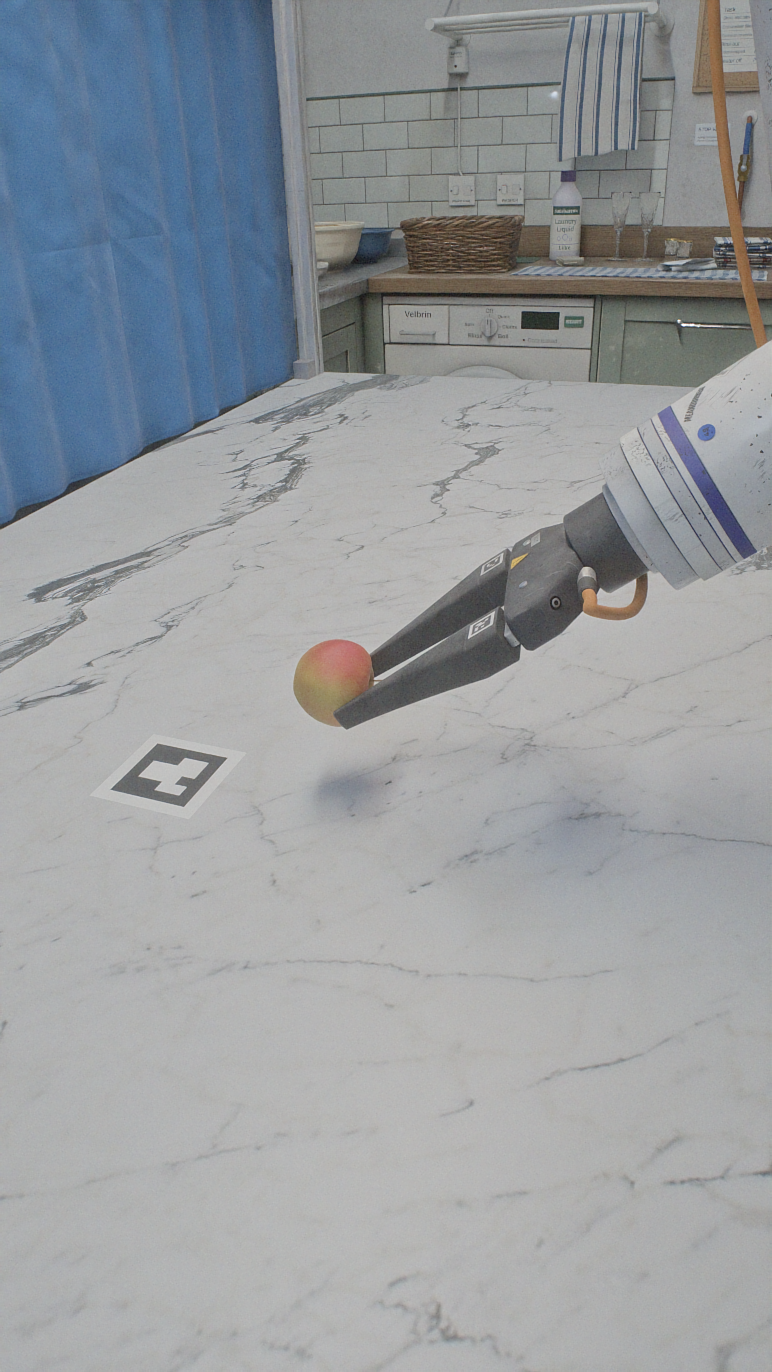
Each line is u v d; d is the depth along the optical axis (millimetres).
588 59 2381
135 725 751
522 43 2598
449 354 2545
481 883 572
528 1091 442
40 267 1207
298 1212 394
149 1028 484
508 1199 395
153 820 640
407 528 1124
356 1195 399
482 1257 373
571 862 586
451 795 653
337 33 2747
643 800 639
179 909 562
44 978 516
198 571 1031
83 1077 458
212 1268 373
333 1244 381
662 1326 346
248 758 703
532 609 514
